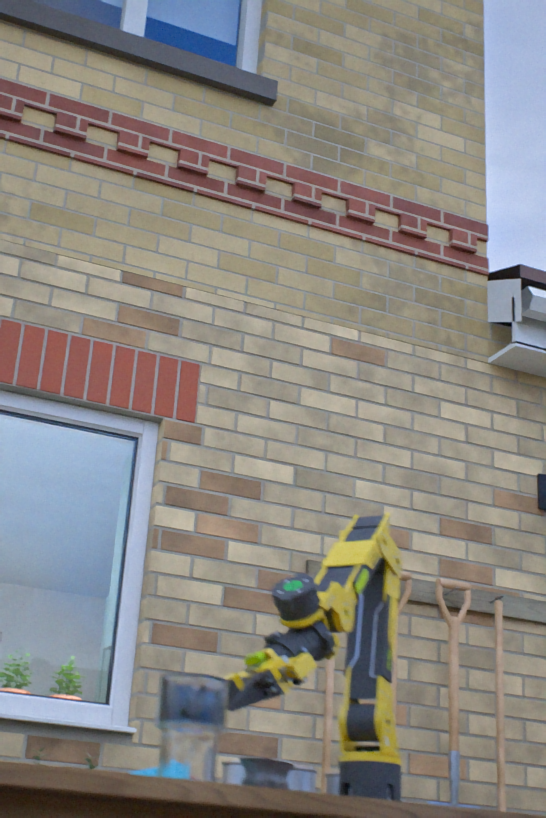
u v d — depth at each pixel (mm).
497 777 3973
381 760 1806
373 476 4261
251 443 4108
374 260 4593
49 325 3953
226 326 4227
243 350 4221
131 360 4030
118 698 3676
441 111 5005
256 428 4136
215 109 4532
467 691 4119
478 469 4456
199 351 4148
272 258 4404
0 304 3907
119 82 4397
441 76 5075
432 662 4105
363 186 4696
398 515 4247
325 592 1715
